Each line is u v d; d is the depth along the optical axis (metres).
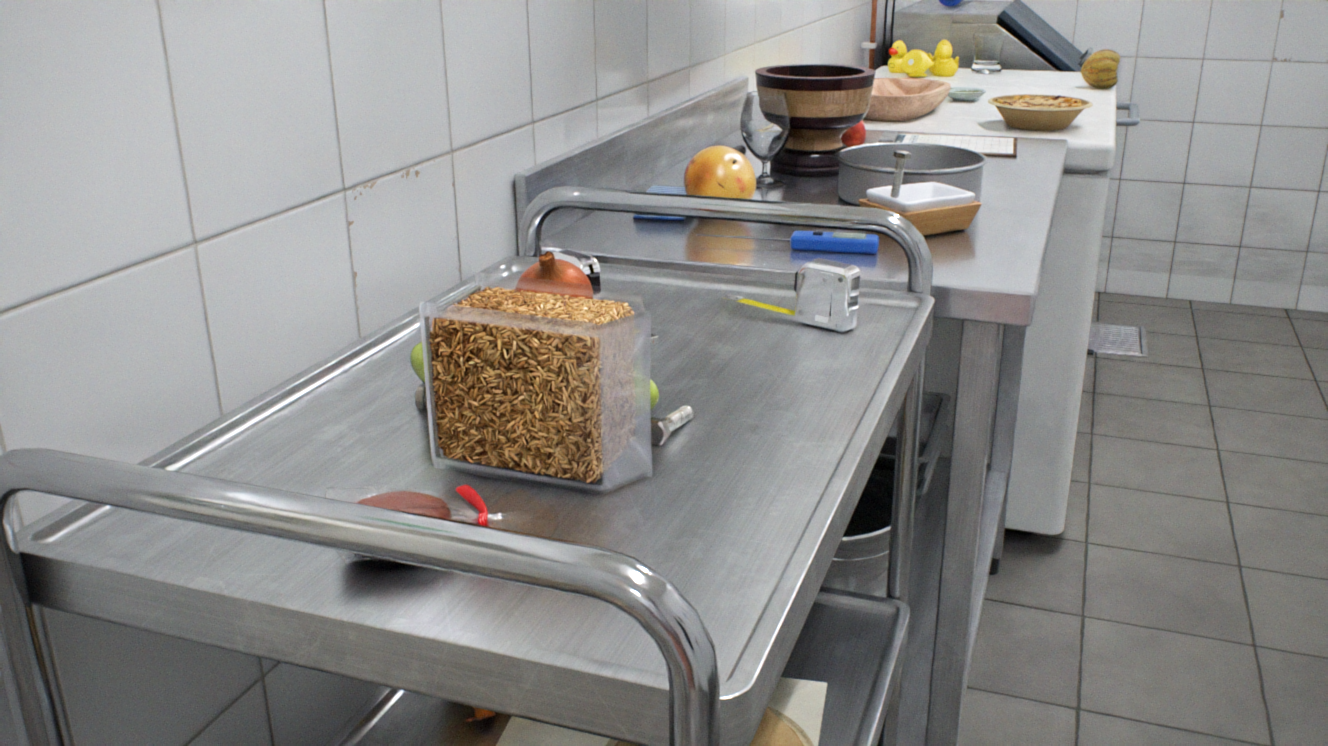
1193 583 2.363
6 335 0.773
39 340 0.798
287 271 1.041
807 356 1.053
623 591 0.539
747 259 1.389
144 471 0.632
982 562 1.989
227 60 0.939
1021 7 3.757
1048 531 2.453
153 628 0.697
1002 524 2.348
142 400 0.894
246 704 1.057
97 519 0.775
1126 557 2.460
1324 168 3.809
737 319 1.151
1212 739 1.916
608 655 0.628
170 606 0.685
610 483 0.802
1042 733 1.933
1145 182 4.007
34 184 0.780
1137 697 2.020
